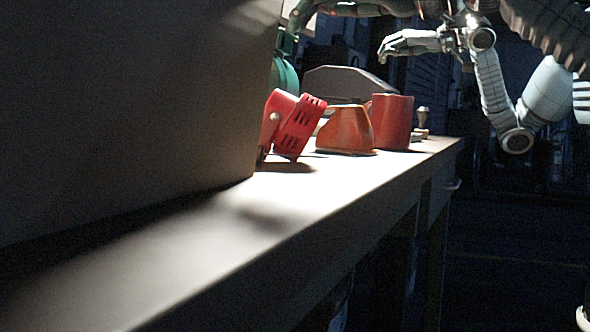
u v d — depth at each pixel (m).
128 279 0.197
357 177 0.520
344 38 2.314
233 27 0.414
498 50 10.776
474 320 2.364
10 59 0.219
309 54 1.926
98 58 0.270
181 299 0.184
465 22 0.644
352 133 0.760
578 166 7.865
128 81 0.294
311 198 0.389
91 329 0.155
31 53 0.229
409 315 1.951
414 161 0.720
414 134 1.127
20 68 0.224
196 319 0.193
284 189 0.419
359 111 0.777
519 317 2.440
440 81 5.914
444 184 1.213
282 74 0.839
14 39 0.220
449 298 2.617
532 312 2.515
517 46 10.771
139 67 0.303
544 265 3.336
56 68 0.243
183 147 0.355
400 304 1.543
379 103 0.913
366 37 3.402
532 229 4.383
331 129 0.770
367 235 0.582
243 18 0.430
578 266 3.372
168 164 0.339
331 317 1.619
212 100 0.389
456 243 3.721
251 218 0.311
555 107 1.159
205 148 0.384
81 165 0.263
